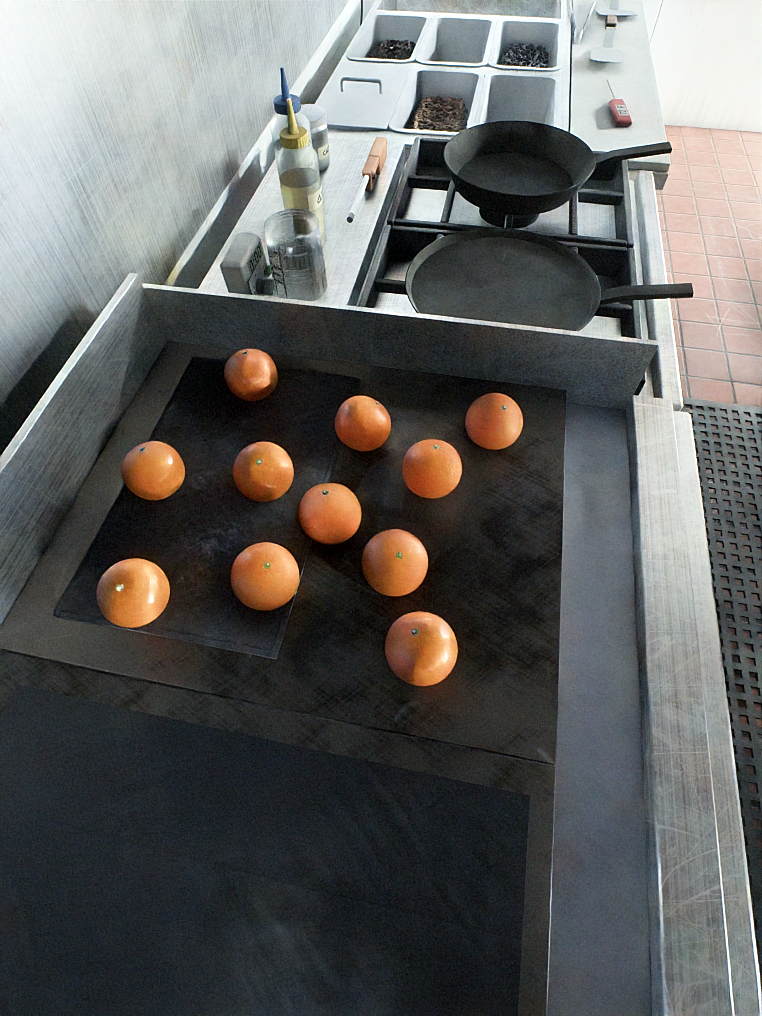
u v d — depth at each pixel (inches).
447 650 18.88
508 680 20.28
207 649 21.16
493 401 24.51
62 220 25.29
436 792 18.34
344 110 47.44
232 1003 15.54
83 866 17.39
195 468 25.59
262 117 44.16
